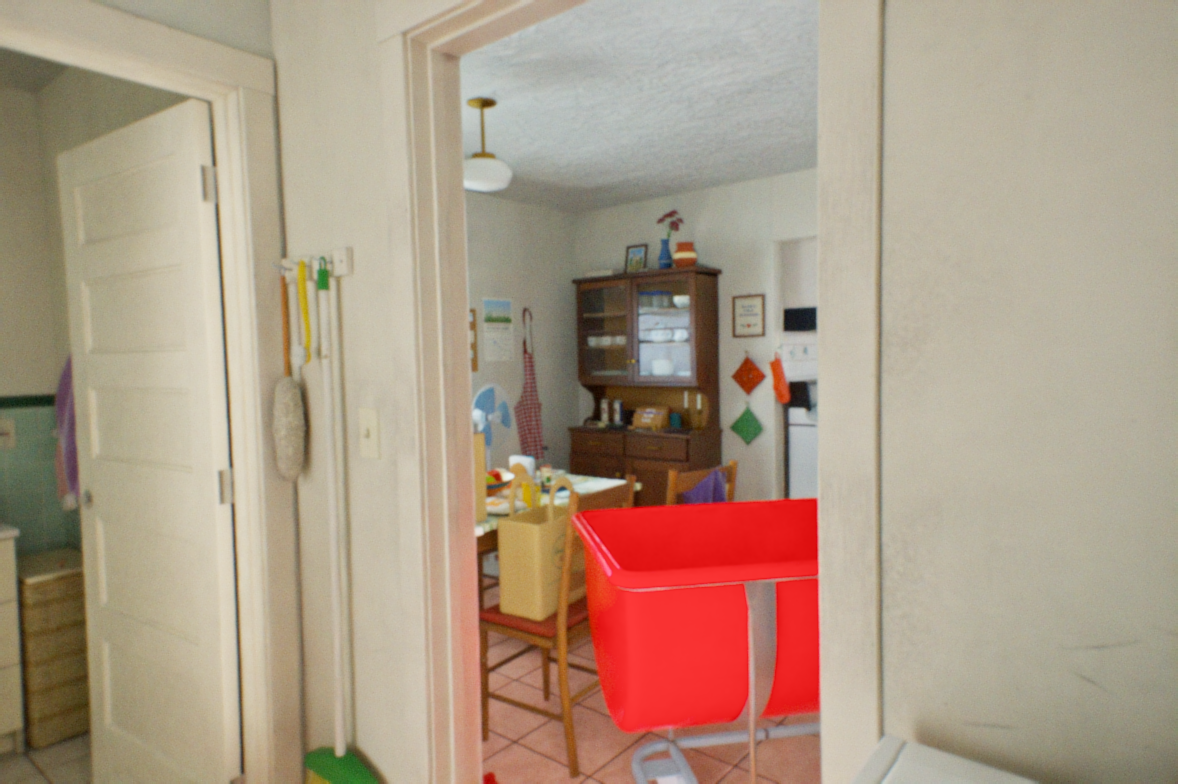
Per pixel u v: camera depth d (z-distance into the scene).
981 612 0.850
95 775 2.341
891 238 0.889
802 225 4.391
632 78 2.858
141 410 2.057
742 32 2.480
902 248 0.882
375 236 1.572
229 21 1.712
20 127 2.929
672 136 3.627
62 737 2.661
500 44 2.516
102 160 2.071
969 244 0.836
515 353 5.066
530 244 5.163
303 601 1.860
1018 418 0.815
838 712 0.950
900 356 0.890
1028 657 0.823
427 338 1.502
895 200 0.884
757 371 4.618
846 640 0.937
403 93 1.455
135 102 2.345
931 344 0.867
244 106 1.723
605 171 4.278
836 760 0.956
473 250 4.749
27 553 2.962
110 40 1.514
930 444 0.874
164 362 1.938
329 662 1.794
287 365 1.755
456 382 1.564
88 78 2.588
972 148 0.829
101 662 2.276
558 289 5.405
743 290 4.665
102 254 2.111
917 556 0.891
